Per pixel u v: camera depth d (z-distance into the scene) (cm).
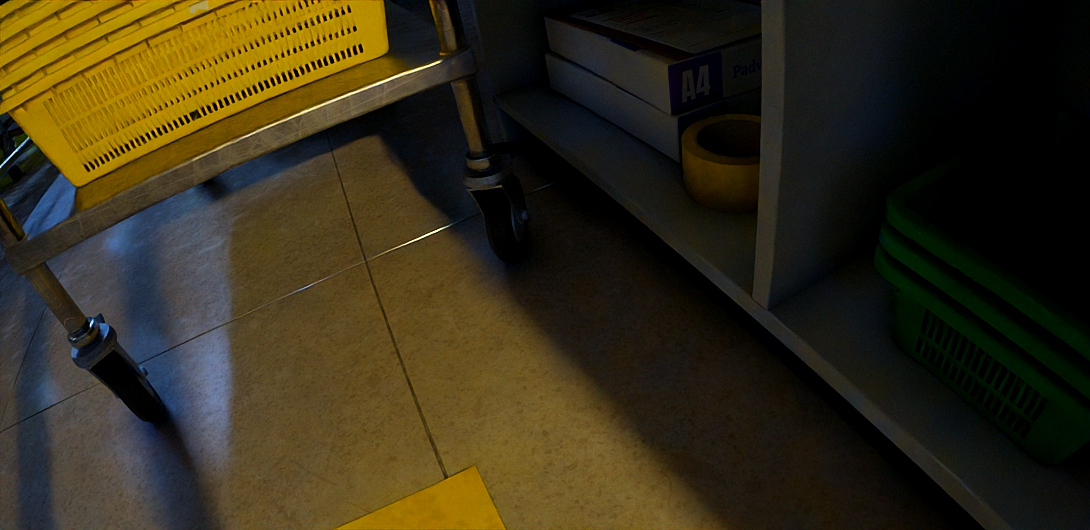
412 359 54.1
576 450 43.4
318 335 59.1
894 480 35.9
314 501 42.7
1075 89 38.3
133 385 46.7
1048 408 23.3
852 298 38.6
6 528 41.5
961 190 32.2
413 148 92.4
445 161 86.3
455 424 47.2
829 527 34.5
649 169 56.9
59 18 33.1
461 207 74.6
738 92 55.1
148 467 47.1
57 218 37.6
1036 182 37.6
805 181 33.7
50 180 137.4
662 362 48.9
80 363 41.8
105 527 41.7
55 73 34.5
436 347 54.9
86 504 43.9
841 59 29.7
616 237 64.0
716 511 37.3
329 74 48.7
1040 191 37.8
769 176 33.0
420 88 46.3
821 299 39.1
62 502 44.2
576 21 65.3
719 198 48.7
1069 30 36.5
